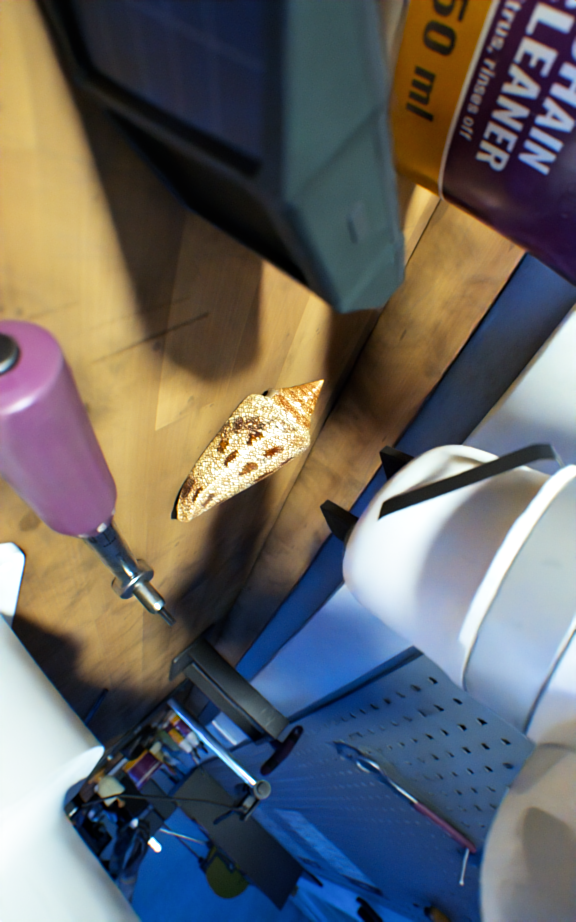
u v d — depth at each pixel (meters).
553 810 0.066
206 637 0.630
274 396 0.220
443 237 0.244
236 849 1.778
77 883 0.105
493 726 0.434
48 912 0.096
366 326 0.290
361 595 0.138
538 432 0.233
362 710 0.624
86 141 0.078
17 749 0.102
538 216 0.118
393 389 0.315
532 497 0.119
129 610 0.297
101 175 0.085
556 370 0.212
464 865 0.577
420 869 0.817
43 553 0.165
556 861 0.060
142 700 0.609
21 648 0.143
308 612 0.574
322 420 0.361
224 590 0.523
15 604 0.160
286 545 0.489
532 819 0.068
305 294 0.198
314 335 0.237
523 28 0.088
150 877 3.138
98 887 0.110
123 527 0.209
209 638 0.662
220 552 0.389
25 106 0.066
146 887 3.093
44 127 0.070
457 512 0.125
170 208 0.107
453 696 0.450
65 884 0.103
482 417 0.306
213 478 0.221
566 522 0.096
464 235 0.236
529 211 0.119
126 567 0.202
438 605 0.114
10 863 0.098
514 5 0.087
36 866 0.101
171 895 3.114
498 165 0.114
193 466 0.229
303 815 1.181
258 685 0.680
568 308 0.239
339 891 1.643
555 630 0.086
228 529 0.360
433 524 0.126
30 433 0.081
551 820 0.065
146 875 3.137
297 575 0.505
